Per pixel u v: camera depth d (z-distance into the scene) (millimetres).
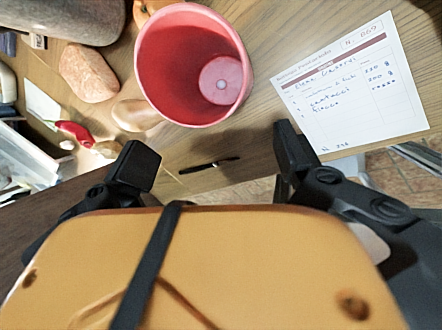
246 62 103
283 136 75
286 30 153
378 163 974
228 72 187
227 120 233
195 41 143
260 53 171
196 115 174
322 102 177
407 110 156
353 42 141
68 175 627
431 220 235
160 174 385
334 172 60
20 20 135
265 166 259
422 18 122
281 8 145
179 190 399
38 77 328
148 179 104
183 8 99
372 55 142
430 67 135
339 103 172
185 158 317
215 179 323
